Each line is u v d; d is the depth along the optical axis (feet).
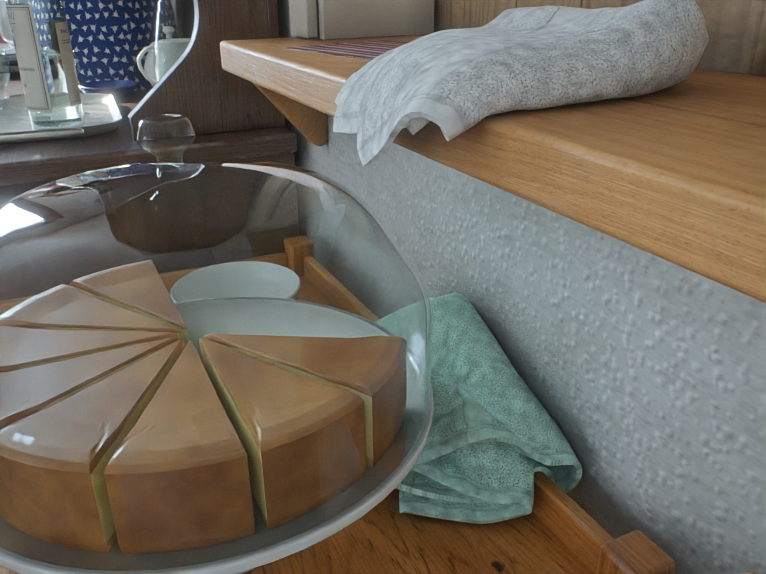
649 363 1.406
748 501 1.247
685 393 1.334
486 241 1.873
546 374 1.736
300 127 2.718
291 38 2.721
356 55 2.065
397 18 2.750
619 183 0.896
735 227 0.752
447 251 2.078
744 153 0.909
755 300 1.158
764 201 0.725
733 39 1.667
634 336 1.430
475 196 1.881
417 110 1.113
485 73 1.143
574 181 0.973
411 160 2.179
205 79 2.880
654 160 0.879
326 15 2.623
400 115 1.162
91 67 4.048
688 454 1.356
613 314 1.475
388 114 1.247
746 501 1.251
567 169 0.982
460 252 2.009
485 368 1.763
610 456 1.570
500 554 1.525
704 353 1.275
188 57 2.820
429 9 2.796
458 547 1.545
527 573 1.476
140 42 4.110
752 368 1.187
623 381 1.486
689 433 1.344
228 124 2.989
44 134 2.731
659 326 1.363
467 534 1.581
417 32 2.809
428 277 2.222
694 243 0.806
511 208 1.740
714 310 1.237
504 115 1.173
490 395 1.720
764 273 0.731
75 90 2.966
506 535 1.577
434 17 2.866
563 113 1.185
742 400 1.218
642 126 1.077
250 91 2.979
